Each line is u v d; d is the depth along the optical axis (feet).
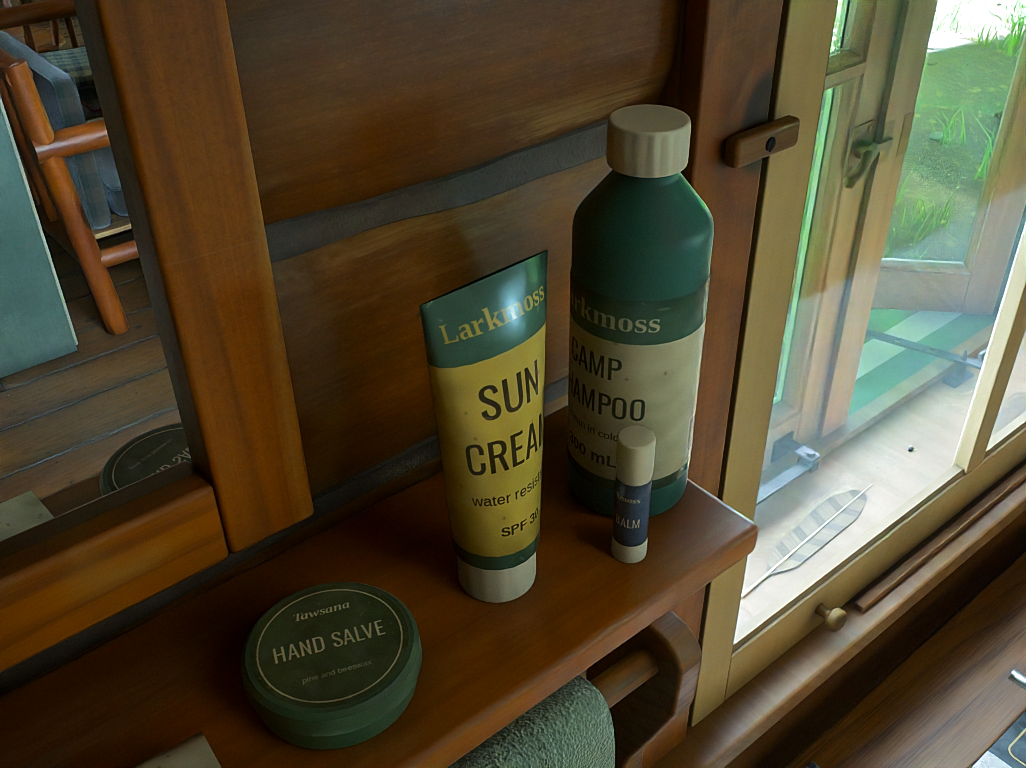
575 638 1.372
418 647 1.272
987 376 3.149
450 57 1.352
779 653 2.968
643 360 1.378
